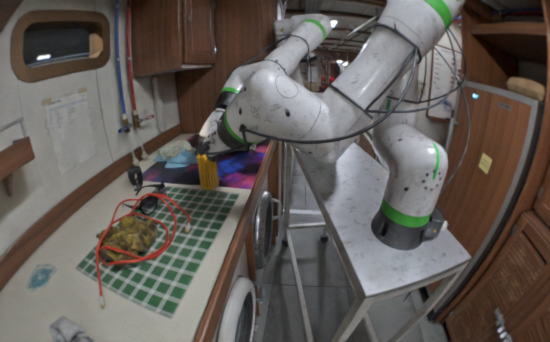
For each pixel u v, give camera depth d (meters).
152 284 0.372
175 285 0.377
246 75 0.669
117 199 0.658
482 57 0.711
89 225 0.519
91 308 0.286
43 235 0.414
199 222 0.564
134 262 0.419
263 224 1.022
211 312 0.313
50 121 0.445
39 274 0.308
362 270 0.403
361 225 0.533
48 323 0.209
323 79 6.465
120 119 0.806
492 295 0.532
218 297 0.345
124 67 0.764
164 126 1.111
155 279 0.385
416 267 0.385
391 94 0.488
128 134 0.873
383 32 0.288
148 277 0.387
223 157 0.970
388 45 0.289
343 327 0.436
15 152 0.252
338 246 0.512
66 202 0.528
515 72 0.654
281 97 0.321
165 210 0.608
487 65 0.720
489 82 0.762
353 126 0.358
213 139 0.488
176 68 0.805
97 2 0.480
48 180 0.458
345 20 2.052
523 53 0.469
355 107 0.340
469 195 0.784
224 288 0.379
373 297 0.353
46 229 0.430
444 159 0.344
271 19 0.992
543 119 0.316
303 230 1.845
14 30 0.192
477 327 0.545
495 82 0.747
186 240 0.499
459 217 0.851
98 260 0.404
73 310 0.266
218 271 0.422
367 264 0.416
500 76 0.716
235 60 1.124
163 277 0.393
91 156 0.658
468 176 0.801
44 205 0.439
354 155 0.962
